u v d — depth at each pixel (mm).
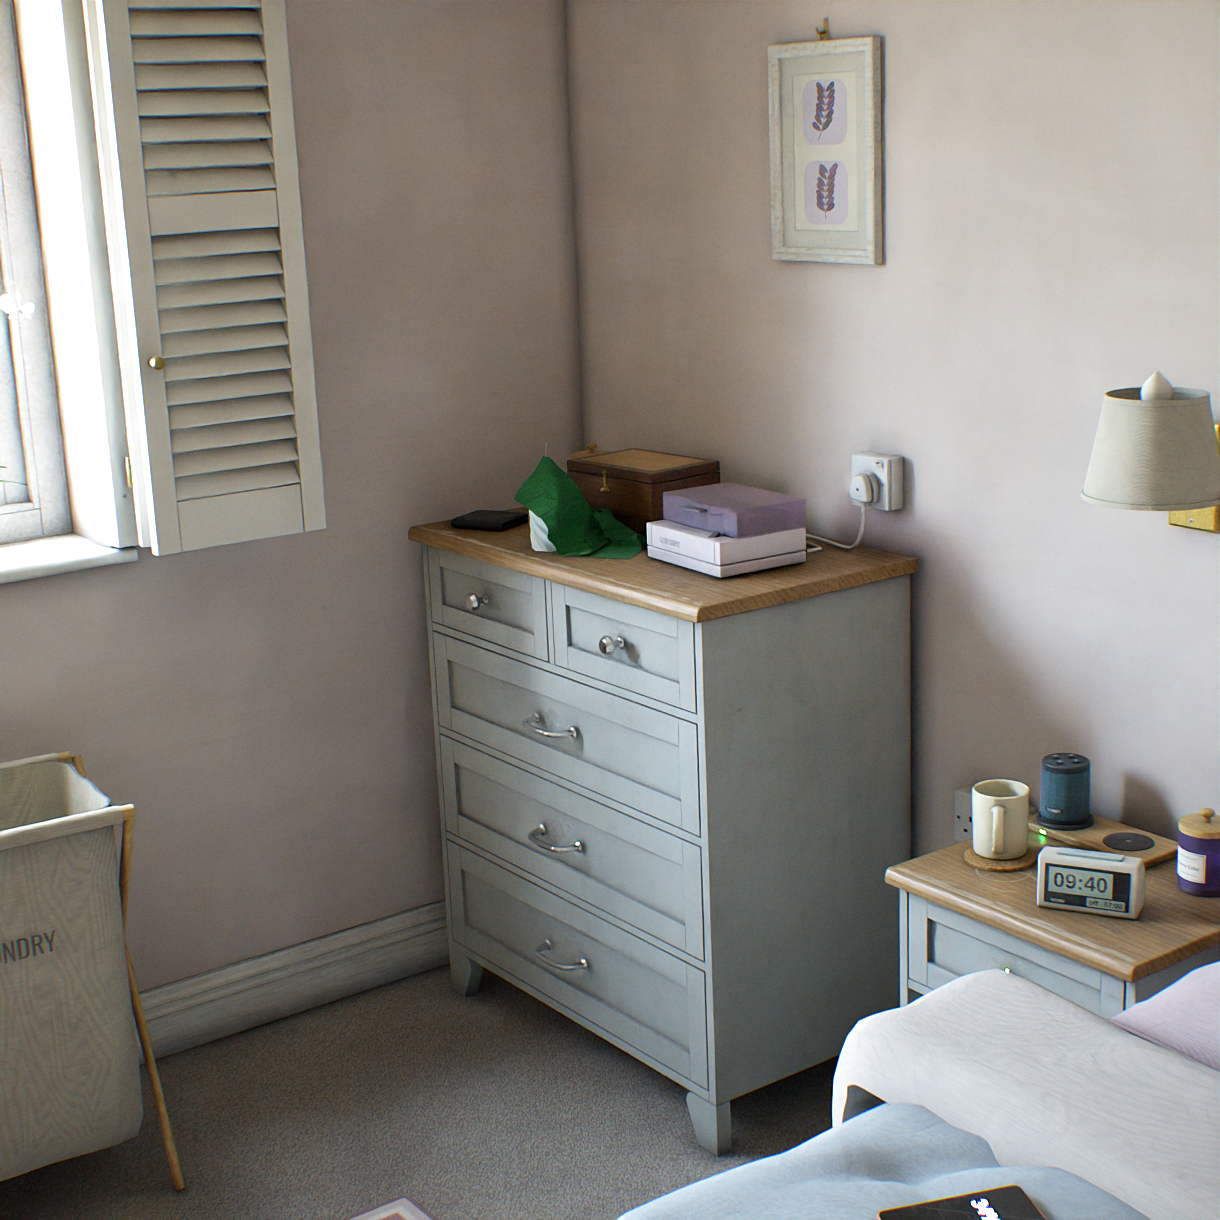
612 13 3531
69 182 3160
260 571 3479
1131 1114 1940
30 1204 3048
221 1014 3575
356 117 3432
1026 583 2953
